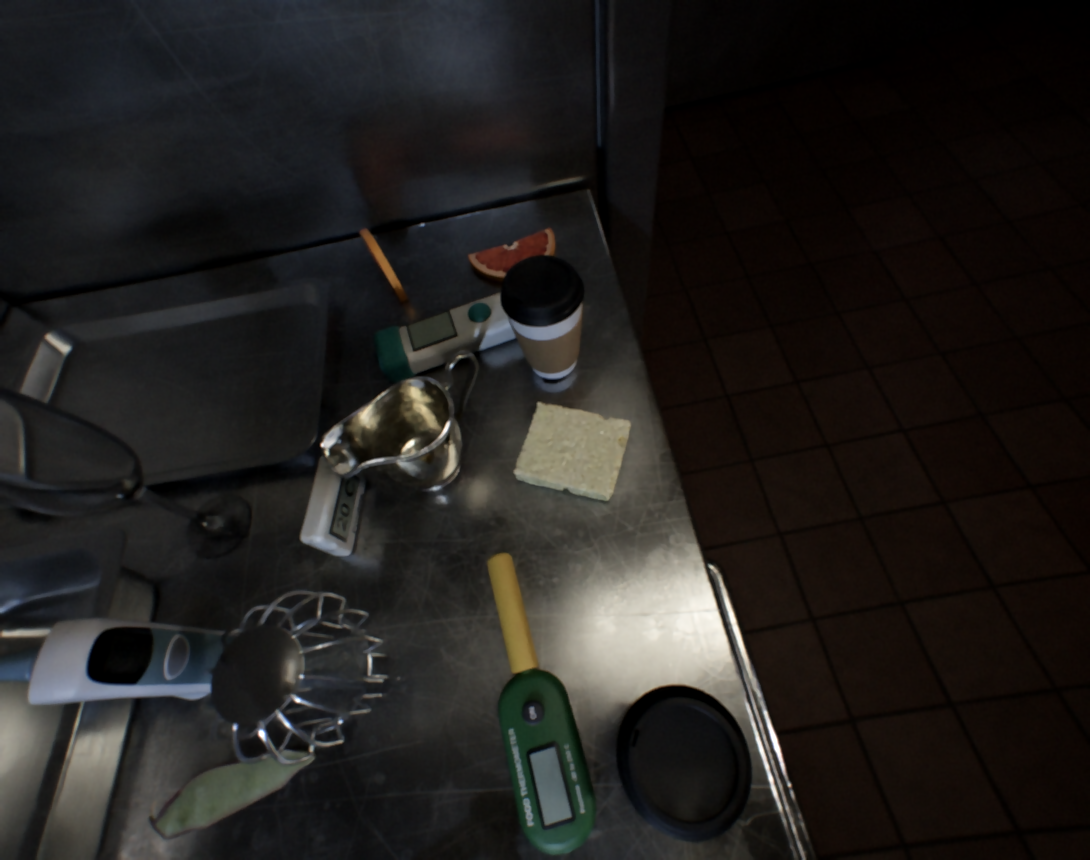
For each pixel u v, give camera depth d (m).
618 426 0.417
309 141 0.488
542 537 0.403
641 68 0.480
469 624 0.379
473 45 0.441
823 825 0.986
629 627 0.366
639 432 0.434
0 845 0.349
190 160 0.487
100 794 0.340
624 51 0.465
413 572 0.401
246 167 0.500
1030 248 1.526
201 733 0.366
